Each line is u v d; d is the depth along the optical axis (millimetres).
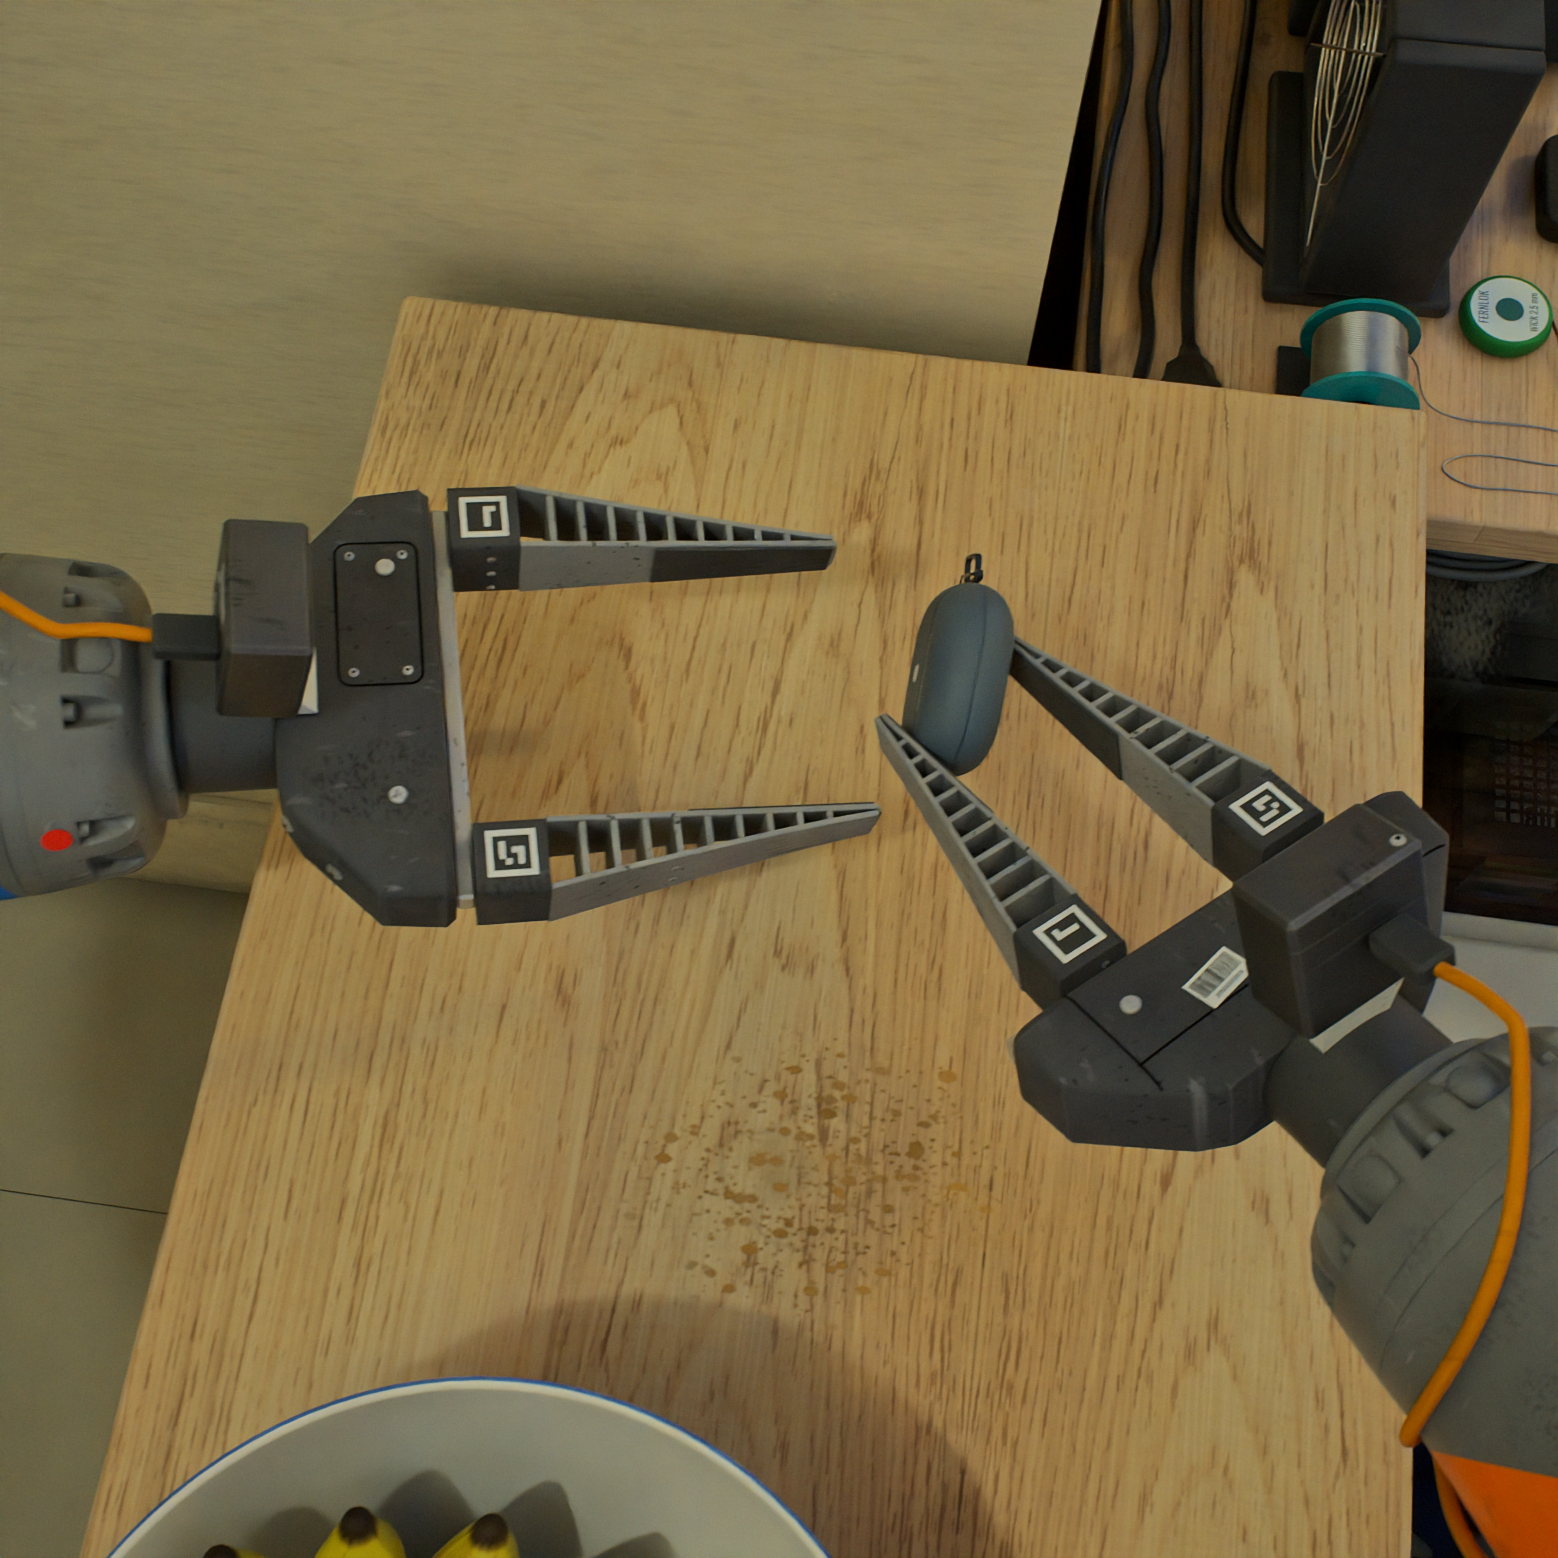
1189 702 720
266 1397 627
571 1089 665
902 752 613
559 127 716
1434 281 899
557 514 633
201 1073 1594
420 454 763
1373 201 853
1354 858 465
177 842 1546
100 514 1064
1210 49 1004
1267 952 471
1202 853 590
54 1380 1502
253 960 684
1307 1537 609
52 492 1047
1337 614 733
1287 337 936
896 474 758
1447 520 898
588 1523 577
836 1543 609
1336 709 718
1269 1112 518
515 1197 651
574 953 684
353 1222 649
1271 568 741
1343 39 956
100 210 803
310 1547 569
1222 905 538
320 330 864
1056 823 702
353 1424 543
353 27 682
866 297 785
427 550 604
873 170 713
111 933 1641
